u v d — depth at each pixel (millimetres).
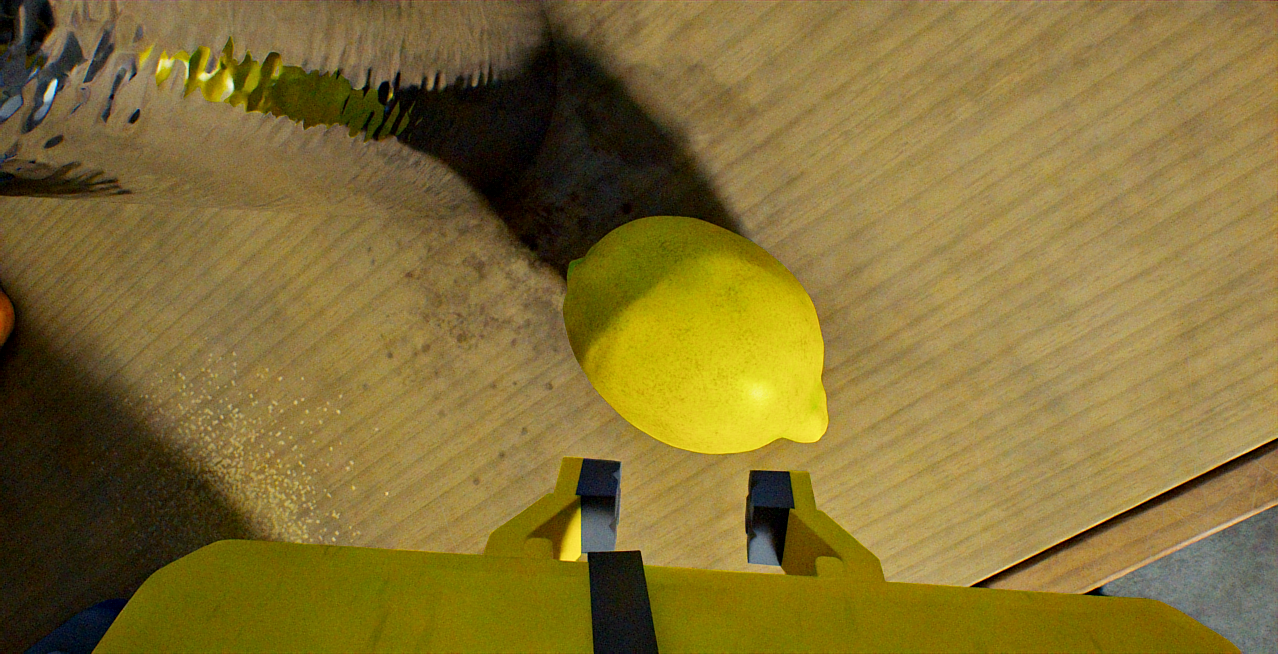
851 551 177
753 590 155
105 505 416
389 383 365
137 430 406
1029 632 149
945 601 155
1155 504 288
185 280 388
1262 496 279
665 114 319
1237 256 273
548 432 347
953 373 301
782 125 308
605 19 321
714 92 313
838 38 299
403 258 356
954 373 301
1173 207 277
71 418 416
